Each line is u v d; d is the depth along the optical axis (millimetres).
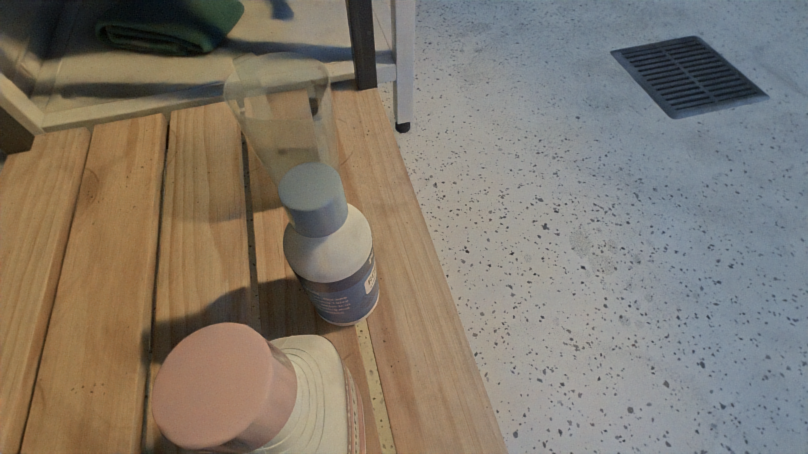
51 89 654
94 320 417
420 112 858
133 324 414
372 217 483
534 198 728
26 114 585
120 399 374
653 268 648
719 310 607
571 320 602
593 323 599
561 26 1029
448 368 385
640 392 545
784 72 916
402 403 369
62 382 383
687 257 658
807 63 933
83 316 420
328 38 723
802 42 978
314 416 197
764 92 878
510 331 594
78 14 778
